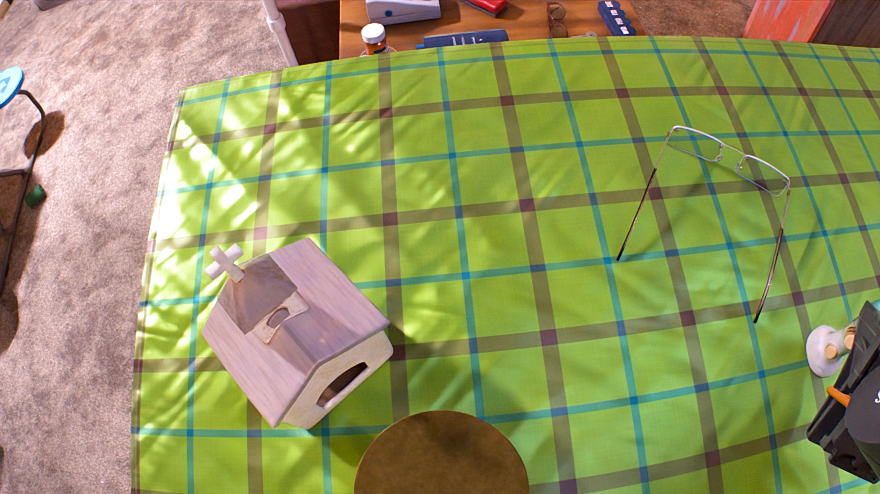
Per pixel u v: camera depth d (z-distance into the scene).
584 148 0.513
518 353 0.433
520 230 0.480
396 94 0.558
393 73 0.571
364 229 0.492
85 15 2.184
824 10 0.923
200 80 1.847
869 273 0.430
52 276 1.542
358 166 0.522
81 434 1.305
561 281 0.457
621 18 0.990
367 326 0.359
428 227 0.488
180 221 0.512
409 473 0.288
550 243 0.473
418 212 0.495
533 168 0.507
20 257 1.588
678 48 0.566
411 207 0.498
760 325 0.423
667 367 0.417
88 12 2.191
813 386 0.392
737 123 0.516
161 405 0.432
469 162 0.514
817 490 0.352
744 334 0.421
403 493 0.283
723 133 0.511
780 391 0.395
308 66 0.587
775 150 0.499
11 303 1.510
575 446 0.397
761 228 0.462
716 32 1.788
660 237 0.467
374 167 0.520
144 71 1.913
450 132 0.531
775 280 0.439
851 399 0.210
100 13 2.166
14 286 1.538
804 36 1.031
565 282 0.456
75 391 1.364
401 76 0.568
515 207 0.490
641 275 0.453
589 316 0.442
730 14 1.832
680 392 0.407
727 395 0.401
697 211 0.475
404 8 0.978
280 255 0.377
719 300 0.437
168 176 0.538
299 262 0.379
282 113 0.560
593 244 0.469
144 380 0.442
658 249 0.462
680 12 1.840
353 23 1.028
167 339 0.459
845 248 0.445
